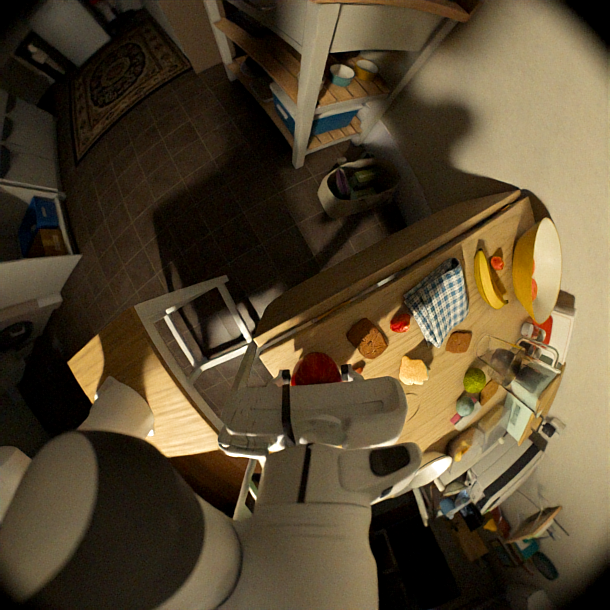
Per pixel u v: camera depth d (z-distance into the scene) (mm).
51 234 664
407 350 323
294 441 169
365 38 166
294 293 505
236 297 1042
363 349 309
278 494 94
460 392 364
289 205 942
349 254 1013
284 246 991
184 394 360
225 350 1111
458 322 298
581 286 174
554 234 200
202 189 894
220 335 1089
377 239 998
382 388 199
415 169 662
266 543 65
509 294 310
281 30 179
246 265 1005
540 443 341
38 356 1078
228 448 165
